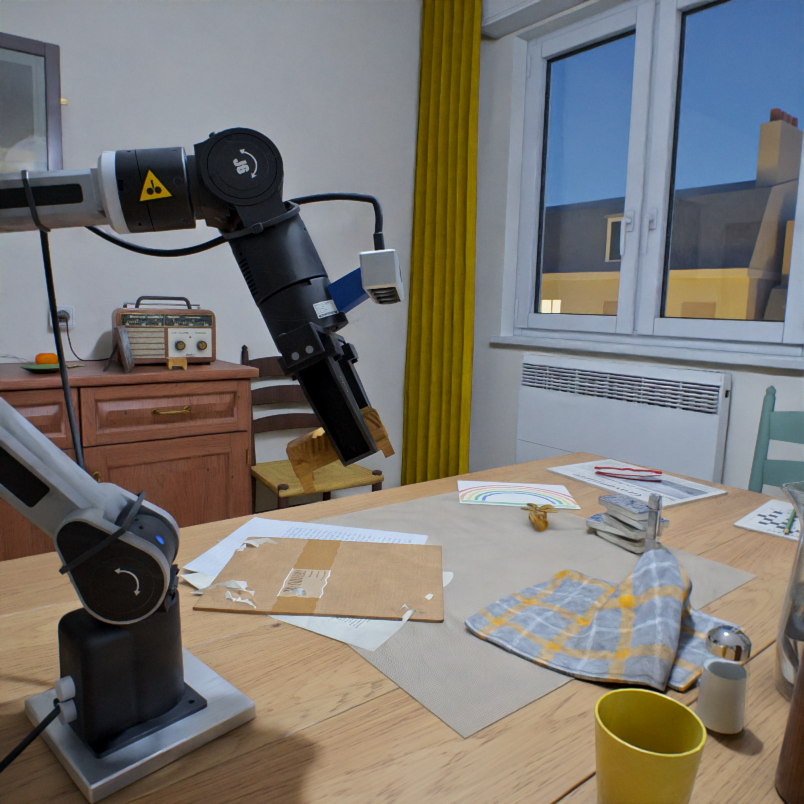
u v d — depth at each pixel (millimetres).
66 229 2062
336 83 2600
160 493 1894
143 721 473
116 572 440
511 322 2708
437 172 2620
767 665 606
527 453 2478
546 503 1104
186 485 1940
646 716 436
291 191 2540
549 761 470
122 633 458
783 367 1760
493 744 488
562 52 2414
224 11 2280
